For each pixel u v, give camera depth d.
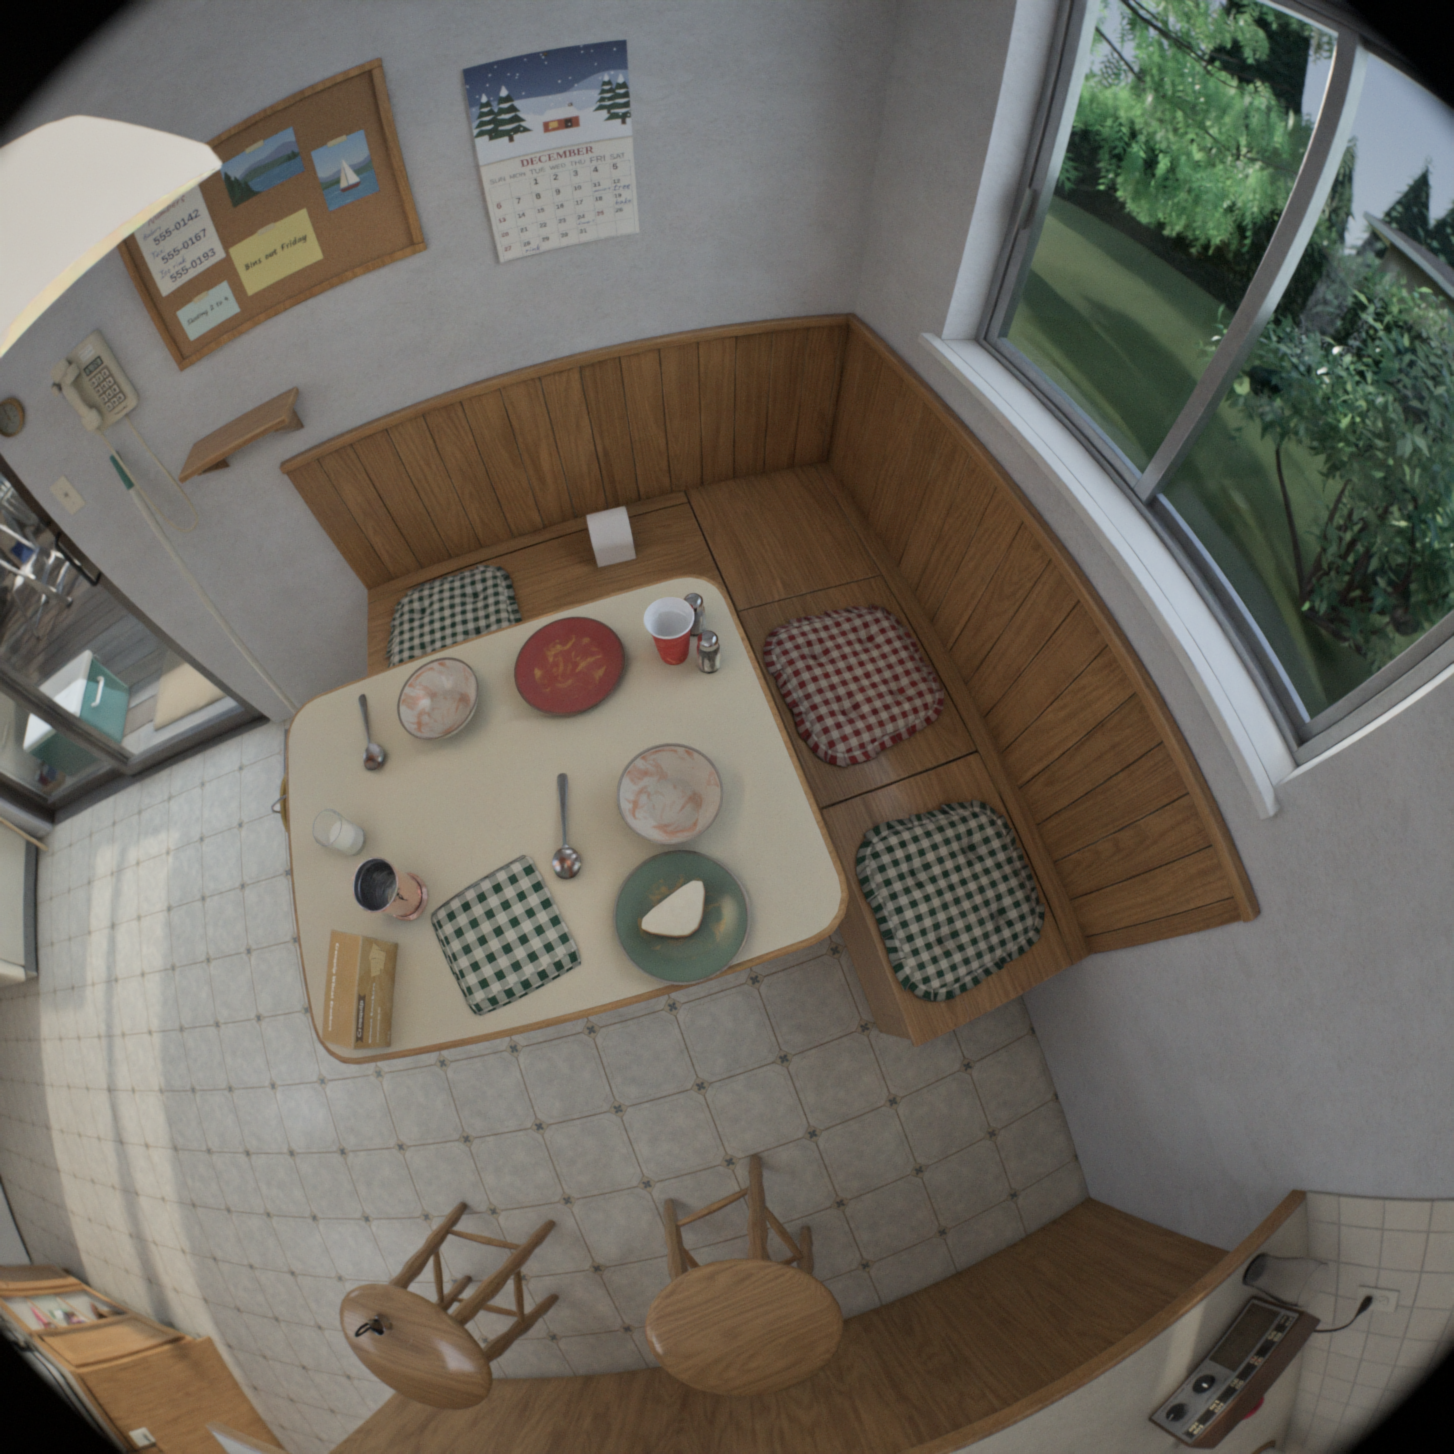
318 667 1.641
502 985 0.781
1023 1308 0.804
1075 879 1.091
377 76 0.388
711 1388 0.569
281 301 0.690
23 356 0.337
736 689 0.995
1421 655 0.371
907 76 0.599
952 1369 0.680
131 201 0.076
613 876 0.861
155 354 0.602
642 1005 1.448
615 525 1.394
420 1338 0.566
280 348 0.780
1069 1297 0.761
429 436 1.134
